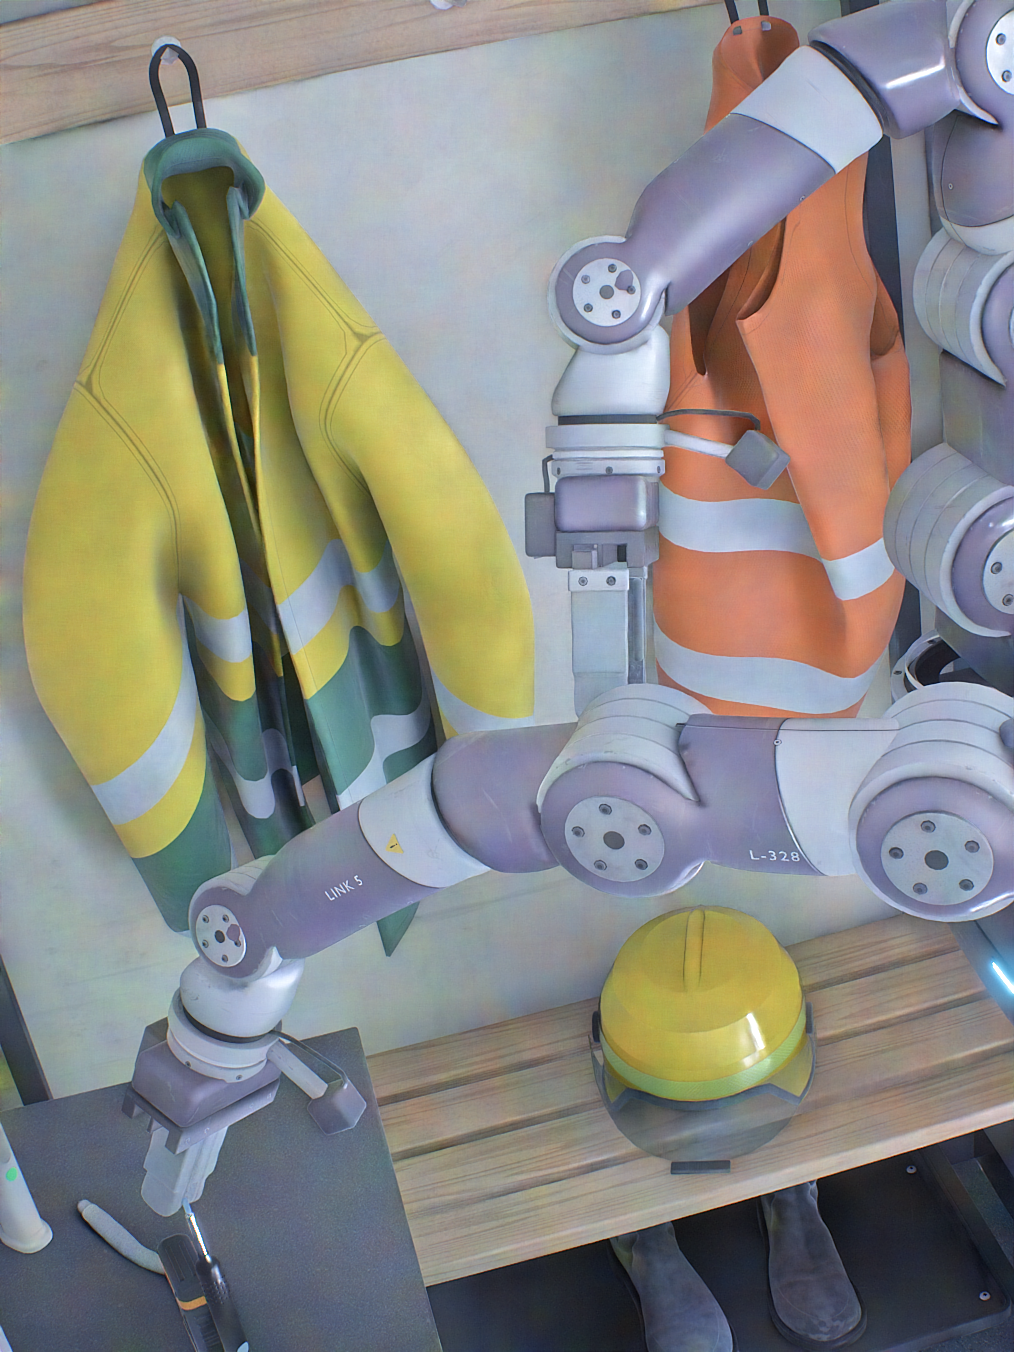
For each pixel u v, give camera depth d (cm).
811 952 217.5
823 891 220.4
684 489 178.3
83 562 157.7
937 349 192.6
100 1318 121.5
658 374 106.2
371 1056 212.0
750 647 189.7
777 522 184.8
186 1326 118.5
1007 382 113.6
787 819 93.5
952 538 117.3
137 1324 120.7
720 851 95.6
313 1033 212.6
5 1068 205.2
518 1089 204.1
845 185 165.9
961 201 110.1
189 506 157.7
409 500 159.7
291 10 157.9
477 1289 227.8
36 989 201.6
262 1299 121.6
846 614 182.4
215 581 163.4
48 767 190.2
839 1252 225.0
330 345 155.2
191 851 179.1
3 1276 125.8
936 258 115.4
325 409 157.0
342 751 174.6
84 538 156.9
